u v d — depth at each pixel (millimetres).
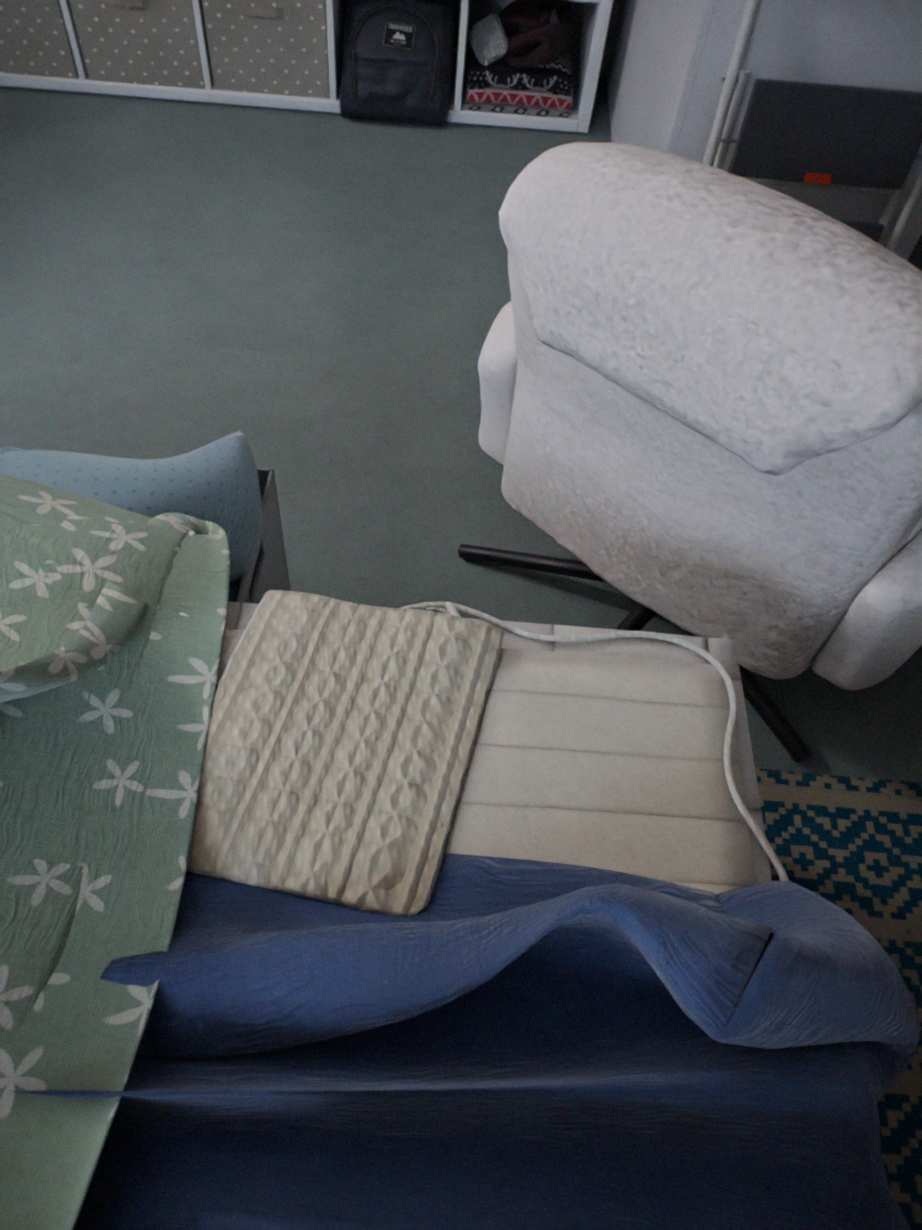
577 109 2862
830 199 2058
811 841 1493
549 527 1482
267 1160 612
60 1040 618
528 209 996
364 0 2654
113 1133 617
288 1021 647
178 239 2400
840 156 1894
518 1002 706
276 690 872
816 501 1060
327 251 2407
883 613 1133
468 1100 594
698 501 1203
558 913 633
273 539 1513
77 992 648
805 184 1983
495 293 2340
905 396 839
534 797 834
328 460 1948
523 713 886
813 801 1537
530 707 890
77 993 647
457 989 627
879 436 925
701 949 609
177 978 664
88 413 1991
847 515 1046
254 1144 618
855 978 649
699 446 1122
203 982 662
